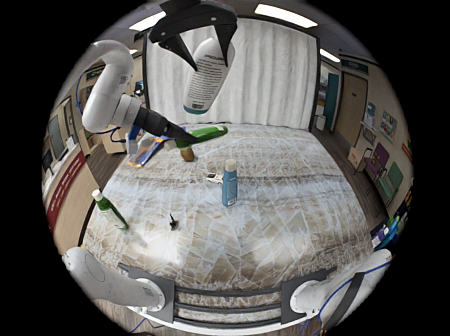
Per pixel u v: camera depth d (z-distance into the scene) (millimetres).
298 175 677
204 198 570
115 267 276
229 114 1128
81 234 764
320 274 272
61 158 586
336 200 535
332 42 1074
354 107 1880
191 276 329
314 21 598
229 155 796
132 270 279
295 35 544
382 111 864
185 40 652
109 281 90
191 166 722
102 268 99
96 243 316
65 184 608
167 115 1107
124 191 572
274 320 180
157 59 726
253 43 687
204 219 496
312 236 418
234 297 279
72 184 764
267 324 172
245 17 463
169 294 249
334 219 457
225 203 523
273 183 635
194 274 336
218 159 767
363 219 409
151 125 266
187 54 161
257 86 935
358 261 252
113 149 2060
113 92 127
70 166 723
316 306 126
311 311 150
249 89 976
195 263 366
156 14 623
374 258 59
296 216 496
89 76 1229
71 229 568
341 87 2073
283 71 818
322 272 276
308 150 873
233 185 472
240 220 495
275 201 557
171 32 89
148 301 168
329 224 444
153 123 265
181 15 59
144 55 638
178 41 121
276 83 911
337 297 56
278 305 228
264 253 394
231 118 1142
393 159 799
